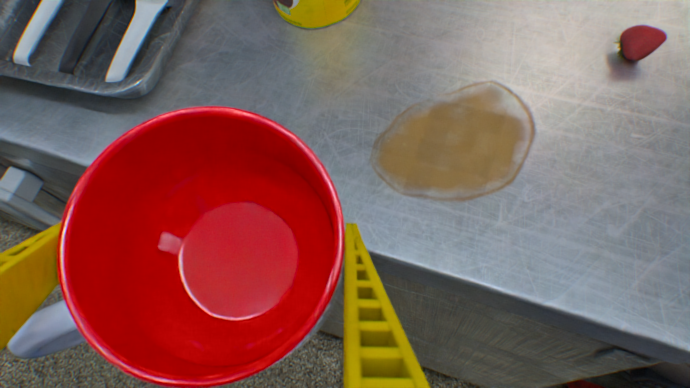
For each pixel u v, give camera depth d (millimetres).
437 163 341
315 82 380
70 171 408
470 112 354
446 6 396
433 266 313
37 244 147
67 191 520
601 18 375
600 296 295
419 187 336
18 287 137
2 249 1267
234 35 408
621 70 355
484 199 327
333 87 376
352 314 117
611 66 357
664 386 742
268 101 378
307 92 377
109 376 1108
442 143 347
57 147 382
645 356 328
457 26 387
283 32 403
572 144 336
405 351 104
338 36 396
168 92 392
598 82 353
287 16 398
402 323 550
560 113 347
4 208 554
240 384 1071
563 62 363
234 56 399
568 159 332
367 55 385
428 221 325
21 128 393
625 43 344
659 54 357
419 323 513
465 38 381
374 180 342
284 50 396
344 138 357
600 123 340
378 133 356
